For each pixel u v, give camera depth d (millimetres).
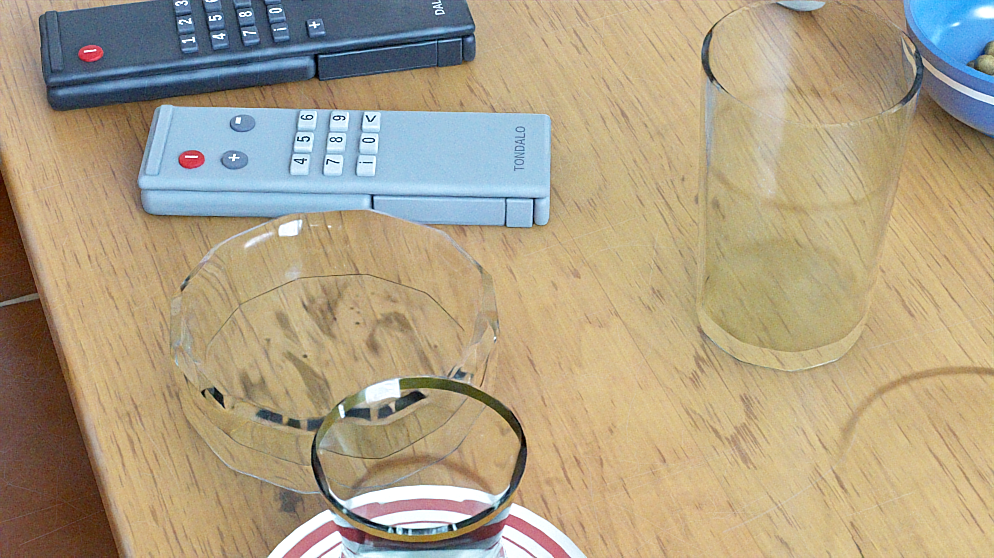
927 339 727
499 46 854
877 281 750
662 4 877
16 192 785
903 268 755
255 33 824
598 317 735
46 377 1321
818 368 717
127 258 757
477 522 546
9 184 792
